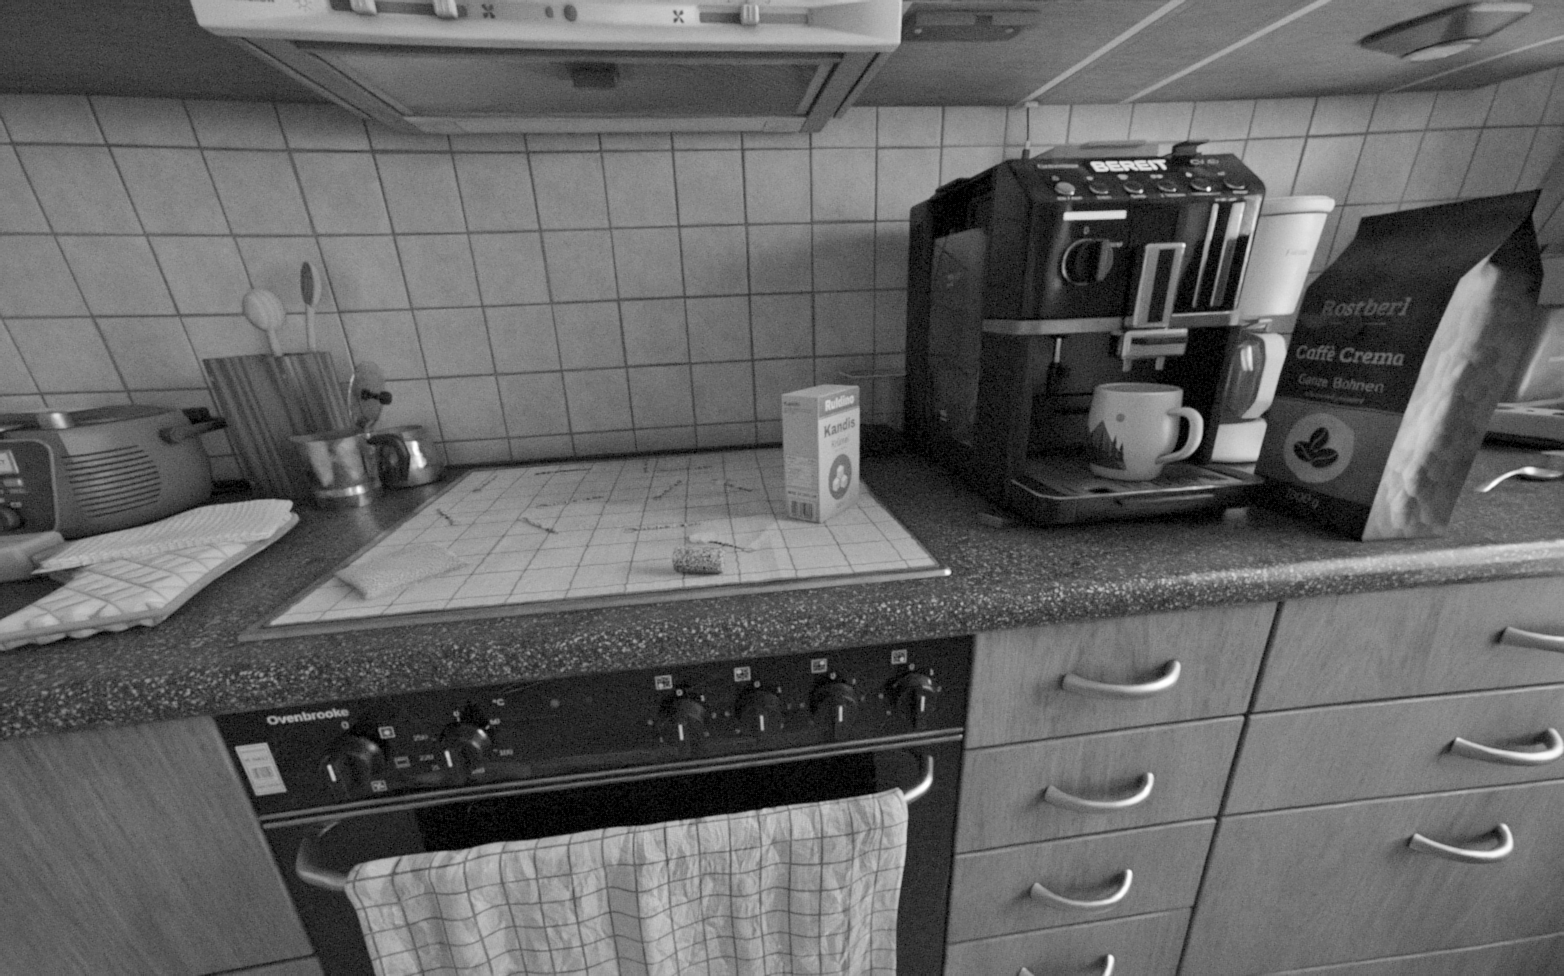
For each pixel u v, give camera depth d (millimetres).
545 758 498
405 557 560
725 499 721
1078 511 580
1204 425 653
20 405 858
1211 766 606
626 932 501
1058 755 574
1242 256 588
